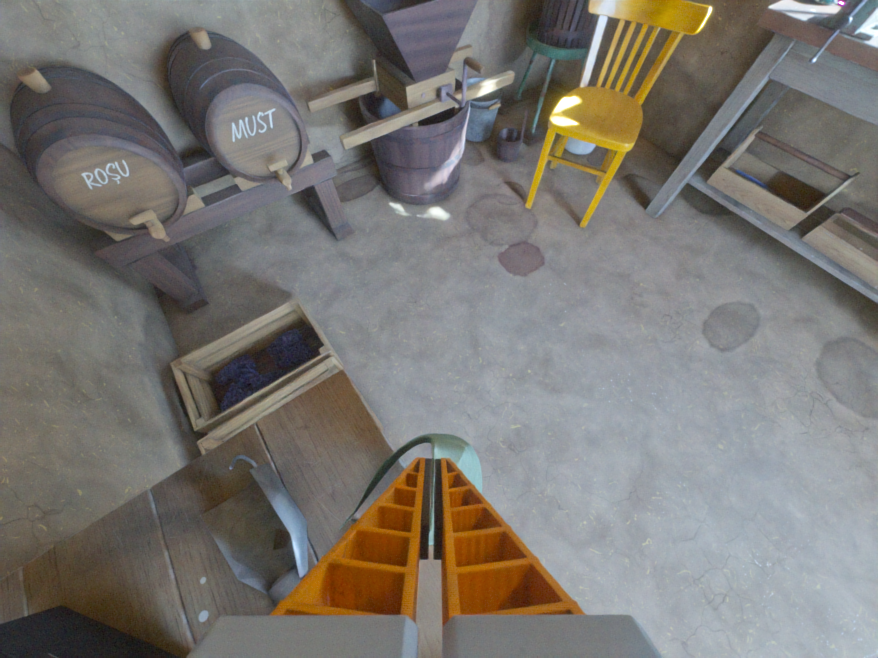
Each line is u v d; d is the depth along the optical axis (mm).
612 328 1436
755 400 1292
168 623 349
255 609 355
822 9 1032
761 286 1555
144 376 1057
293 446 434
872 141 1373
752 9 1449
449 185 1744
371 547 60
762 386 1320
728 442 1215
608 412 1261
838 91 1046
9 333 717
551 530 1075
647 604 989
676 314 1475
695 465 1176
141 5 1063
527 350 1380
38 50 1009
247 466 422
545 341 1402
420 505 70
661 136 2011
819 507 1118
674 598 996
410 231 1689
